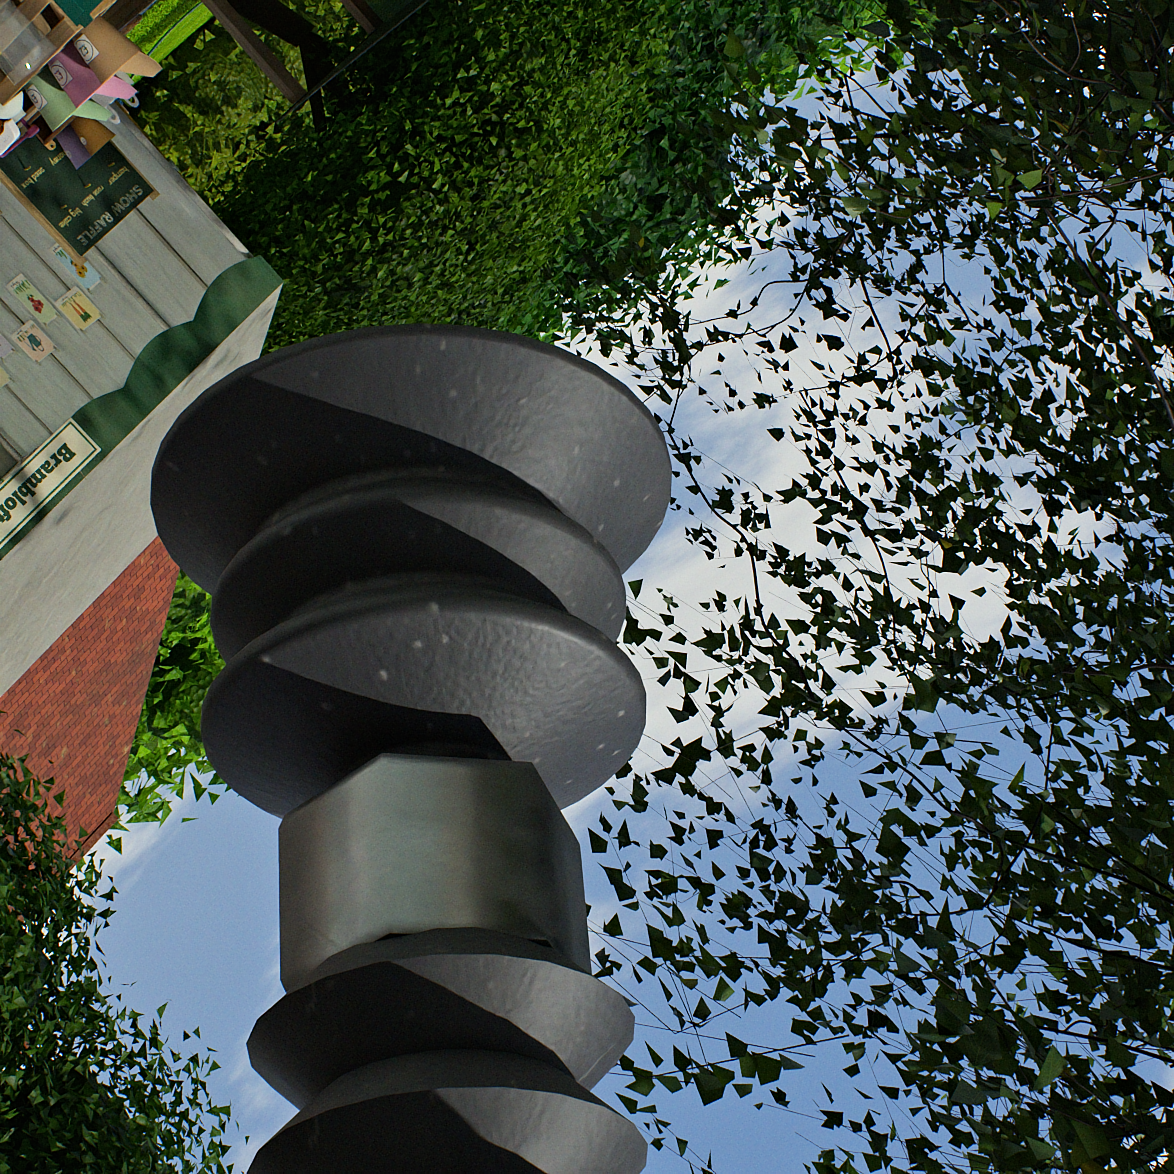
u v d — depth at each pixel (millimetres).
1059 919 7403
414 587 108
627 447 117
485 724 109
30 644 12561
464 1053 99
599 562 114
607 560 114
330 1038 100
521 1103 96
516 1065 98
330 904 104
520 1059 99
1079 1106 7471
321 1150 96
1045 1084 5106
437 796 105
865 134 4273
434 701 107
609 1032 103
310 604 111
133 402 11643
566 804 119
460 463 112
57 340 13746
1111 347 7526
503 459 113
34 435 14575
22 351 14012
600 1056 103
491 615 106
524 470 114
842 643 10099
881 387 6847
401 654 106
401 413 112
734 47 4428
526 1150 96
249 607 113
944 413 11404
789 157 4381
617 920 8043
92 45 5233
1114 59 4645
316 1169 97
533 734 110
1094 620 6005
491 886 103
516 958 99
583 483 116
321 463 112
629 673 111
